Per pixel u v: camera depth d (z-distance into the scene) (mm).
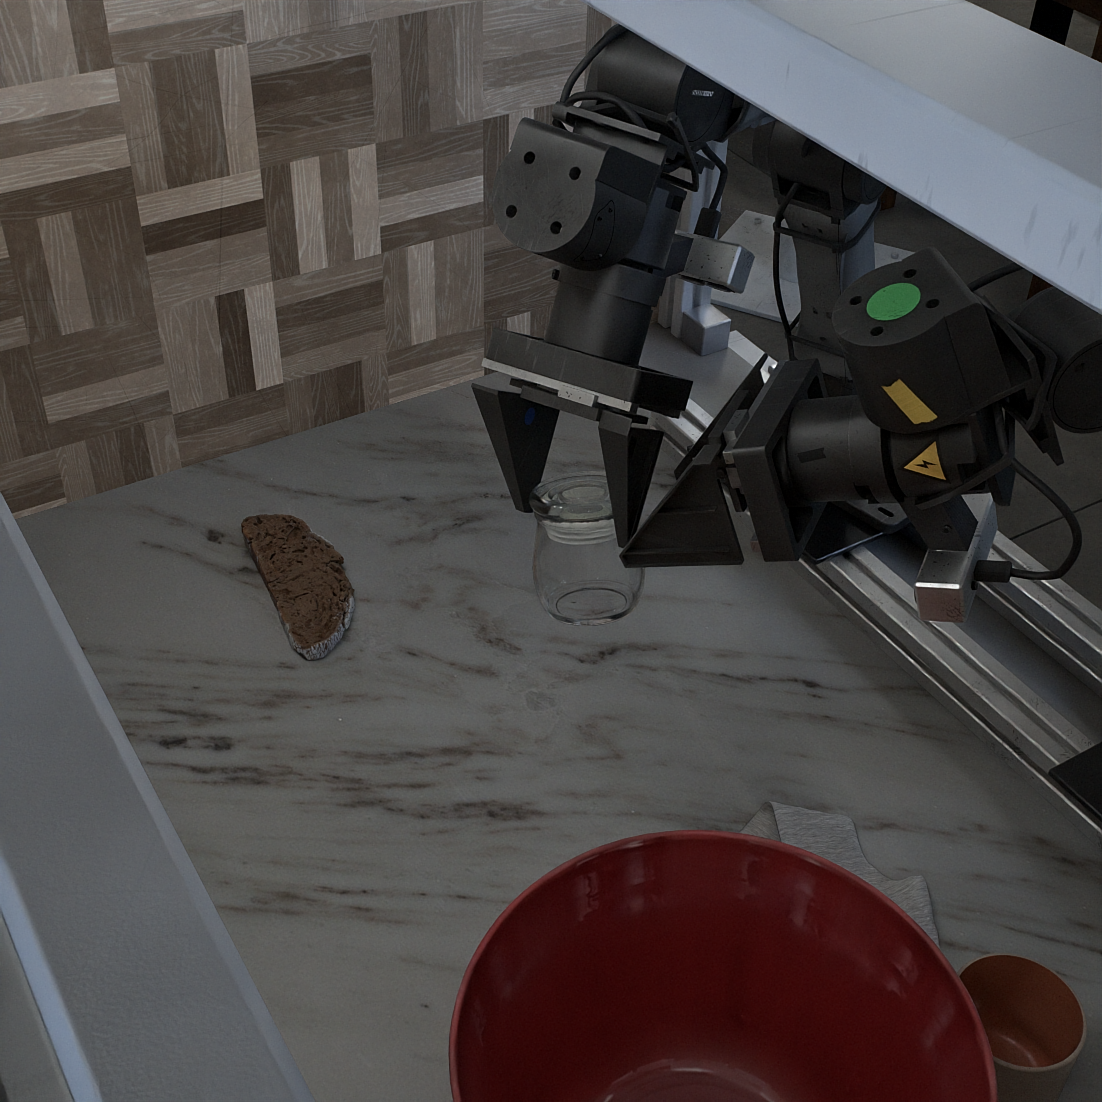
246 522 1292
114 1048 110
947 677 1152
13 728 134
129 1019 112
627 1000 907
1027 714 1119
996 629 1241
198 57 1161
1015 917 1015
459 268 1418
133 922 119
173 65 1154
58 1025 112
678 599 1258
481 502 1352
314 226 1305
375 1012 943
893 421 717
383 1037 930
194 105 1182
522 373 829
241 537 1303
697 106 801
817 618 1245
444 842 1050
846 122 227
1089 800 1038
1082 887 1037
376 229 1342
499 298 1466
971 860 1052
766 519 773
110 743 133
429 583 1263
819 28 232
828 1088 882
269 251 1295
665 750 1124
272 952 975
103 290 1232
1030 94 214
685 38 255
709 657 1204
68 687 139
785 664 1201
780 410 778
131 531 1304
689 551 810
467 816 1069
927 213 3783
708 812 1079
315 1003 947
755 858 876
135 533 1302
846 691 1179
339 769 1099
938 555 780
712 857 880
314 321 1363
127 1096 107
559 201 741
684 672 1190
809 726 1148
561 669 1188
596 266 787
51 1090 117
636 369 794
